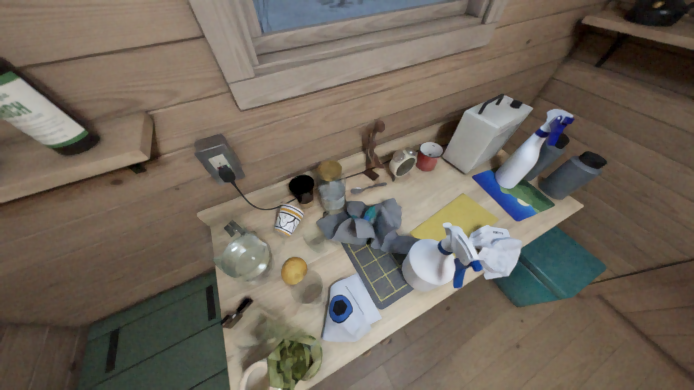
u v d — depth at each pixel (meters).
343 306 0.472
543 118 1.125
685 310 0.992
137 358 0.711
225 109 0.453
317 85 0.492
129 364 0.702
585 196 1.091
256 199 0.674
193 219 0.639
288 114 0.530
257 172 0.620
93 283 0.641
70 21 0.282
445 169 0.799
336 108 0.583
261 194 0.668
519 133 1.257
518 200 0.704
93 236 0.527
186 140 0.462
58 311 0.659
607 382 1.060
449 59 0.643
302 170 0.702
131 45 0.323
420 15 0.552
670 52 0.733
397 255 0.597
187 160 0.496
